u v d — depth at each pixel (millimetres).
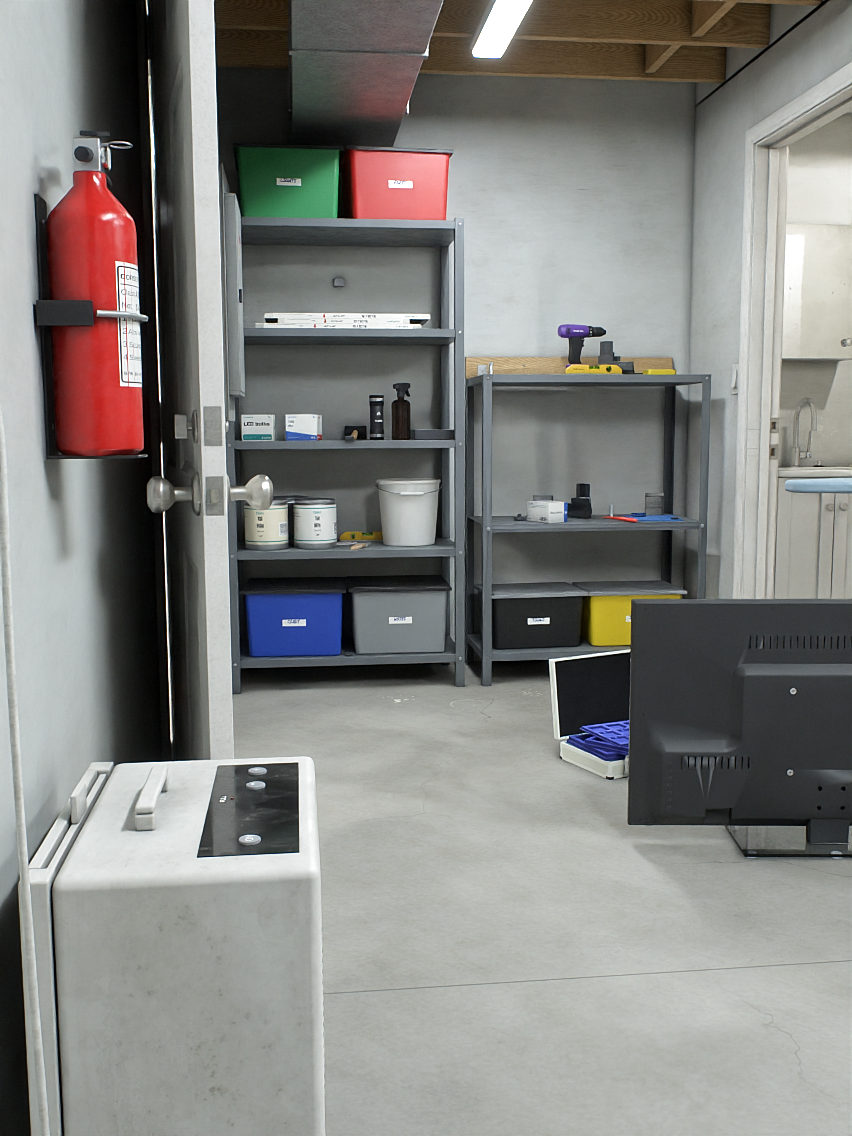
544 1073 1765
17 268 1260
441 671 4684
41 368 1370
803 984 2043
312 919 1070
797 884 2489
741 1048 1833
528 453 4796
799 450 4867
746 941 2214
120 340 1366
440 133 4590
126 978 1054
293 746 3588
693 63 4342
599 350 4778
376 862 2626
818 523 4544
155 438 2400
